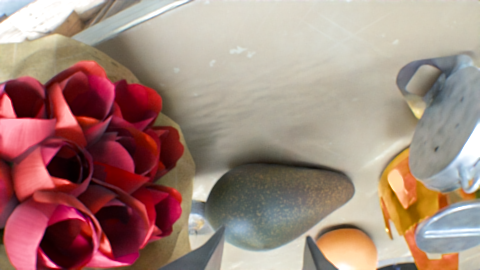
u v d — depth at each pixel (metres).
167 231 0.219
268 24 0.215
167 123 0.254
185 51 0.231
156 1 0.232
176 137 0.241
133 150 0.211
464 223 0.248
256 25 0.216
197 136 0.281
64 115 0.164
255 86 0.246
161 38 0.225
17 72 0.216
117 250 0.184
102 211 0.201
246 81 0.244
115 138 0.188
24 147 0.156
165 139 0.243
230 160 0.297
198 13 0.213
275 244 0.250
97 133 0.181
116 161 0.184
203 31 0.221
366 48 0.221
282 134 0.274
